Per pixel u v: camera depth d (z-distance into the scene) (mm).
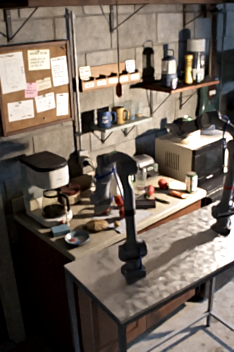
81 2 1739
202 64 2760
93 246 1910
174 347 2458
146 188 2366
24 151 2195
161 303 1529
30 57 2043
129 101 2630
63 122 2293
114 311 1466
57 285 2102
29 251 2257
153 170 2611
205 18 2923
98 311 2099
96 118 2486
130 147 2755
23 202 2256
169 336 2373
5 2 1790
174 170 2693
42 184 1993
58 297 2139
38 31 2050
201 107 3080
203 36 2964
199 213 2141
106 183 1813
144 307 1481
